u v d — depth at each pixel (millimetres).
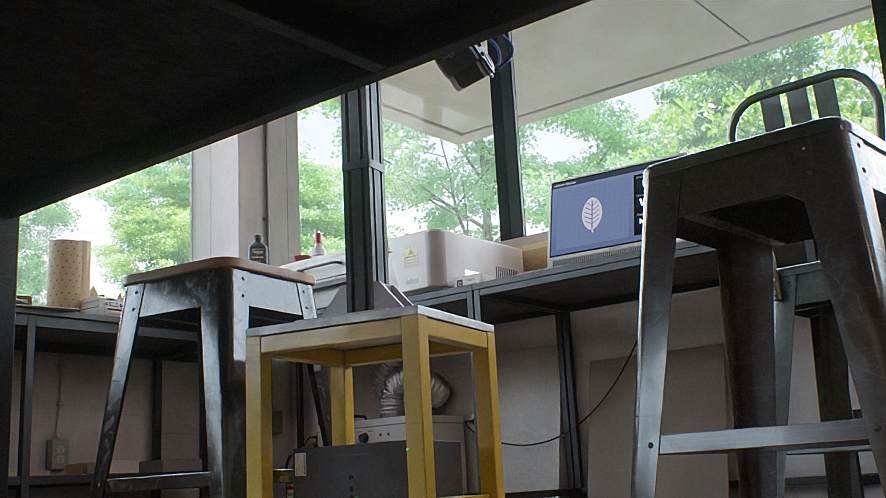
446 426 4173
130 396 4510
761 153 1376
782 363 2264
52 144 2025
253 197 5023
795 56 31810
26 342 3550
